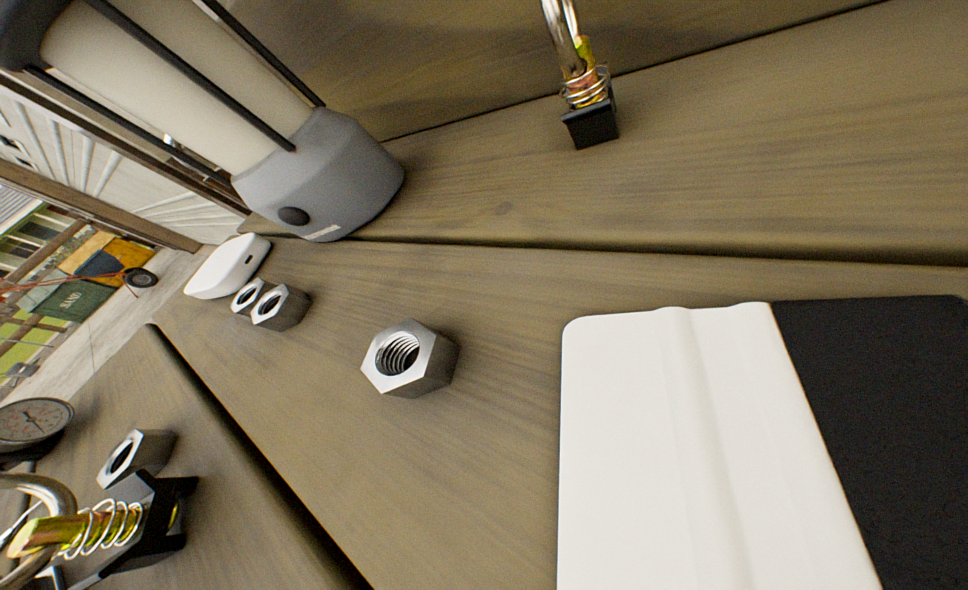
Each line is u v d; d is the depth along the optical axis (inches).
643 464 2.79
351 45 8.44
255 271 10.89
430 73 8.42
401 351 5.03
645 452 2.83
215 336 9.35
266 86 6.53
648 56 6.29
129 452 6.93
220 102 6.07
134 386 10.09
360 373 5.47
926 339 2.39
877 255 3.18
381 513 3.87
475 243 6.47
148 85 5.57
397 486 3.97
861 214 3.23
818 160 3.76
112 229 224.23
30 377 183.47
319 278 8.28
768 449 2.47
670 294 3.72
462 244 6.77
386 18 7.40
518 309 4.64
